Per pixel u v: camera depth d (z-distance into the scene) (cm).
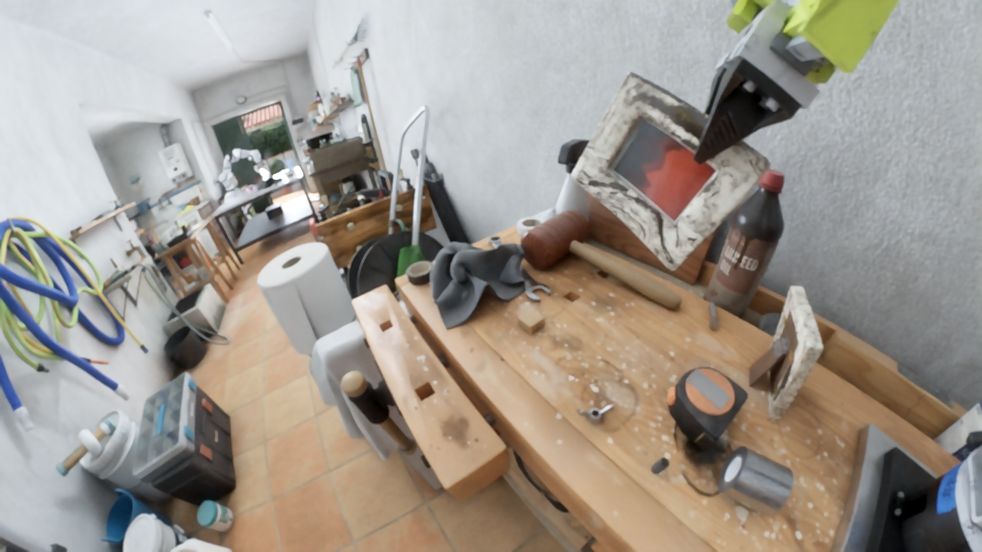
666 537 14.1
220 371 141.3
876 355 16.2
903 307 14.4
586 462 21.1
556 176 70.4
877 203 15.9
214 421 95.1
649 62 36.9
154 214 273.6
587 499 18.4
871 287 19.0
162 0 81.0
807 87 5.8
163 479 54.9
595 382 27.9
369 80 158.2
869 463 8.8
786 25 5.0
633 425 23.0
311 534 69.8
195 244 183.5
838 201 21.2
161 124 233.3
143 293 131.0
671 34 31.0
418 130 128.5
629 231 52.9
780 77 6.4
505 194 93.5
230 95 344.5
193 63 208.1
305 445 101.9
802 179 25.1
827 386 18.1
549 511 47.4
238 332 174.6
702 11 25.0
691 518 14.6
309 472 91.2
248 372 140.2
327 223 113.8
